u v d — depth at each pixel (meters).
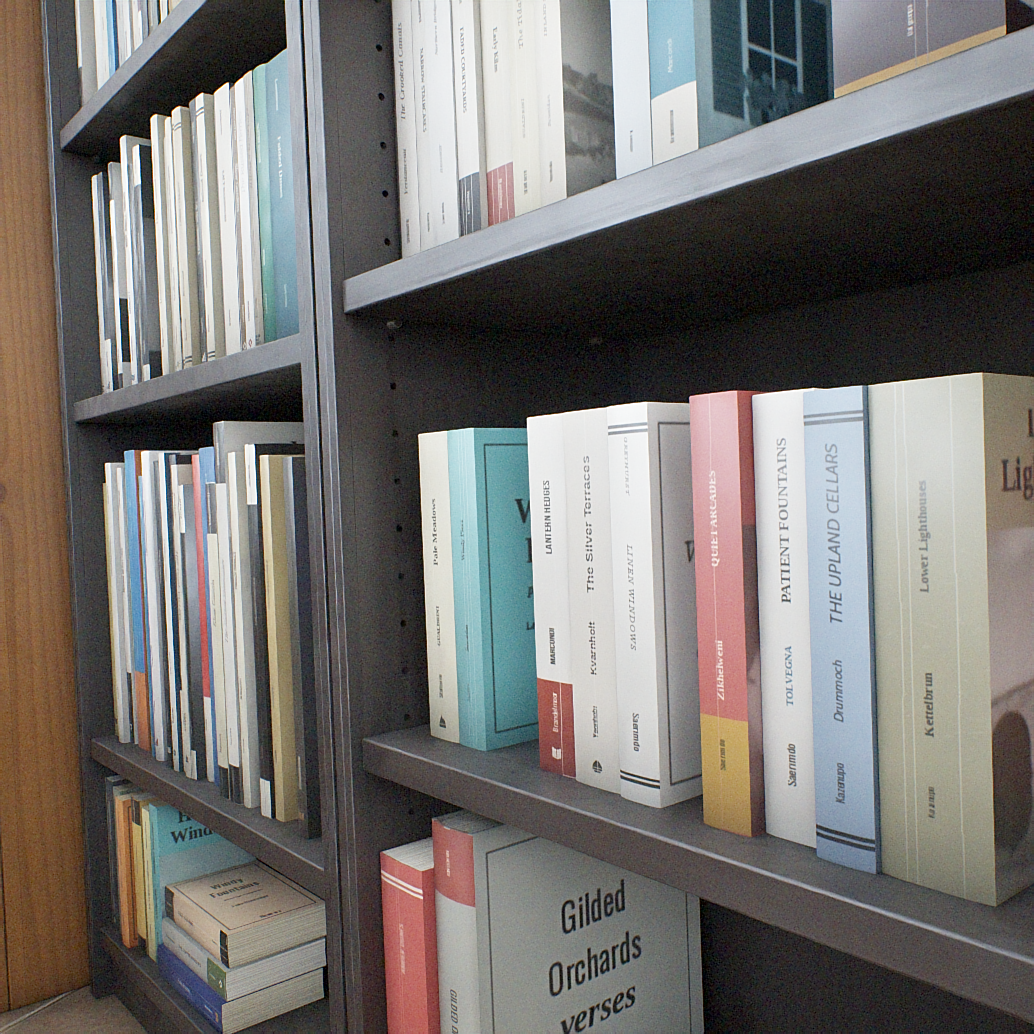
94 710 1.133
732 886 0.421
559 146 0.540
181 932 0.982
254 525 0.819
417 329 0.686
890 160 0.373
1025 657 0.381
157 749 1.021
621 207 0.452
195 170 0.897
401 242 0.671
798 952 0.714
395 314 0.655
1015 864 0.375
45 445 1.139
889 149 0.360
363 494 0.659
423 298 0.605
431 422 0.693
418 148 0.651
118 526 1.098
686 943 0.716
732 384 0.736
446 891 0.614
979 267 0.576
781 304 0.674
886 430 0.389
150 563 1.014
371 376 0.663
